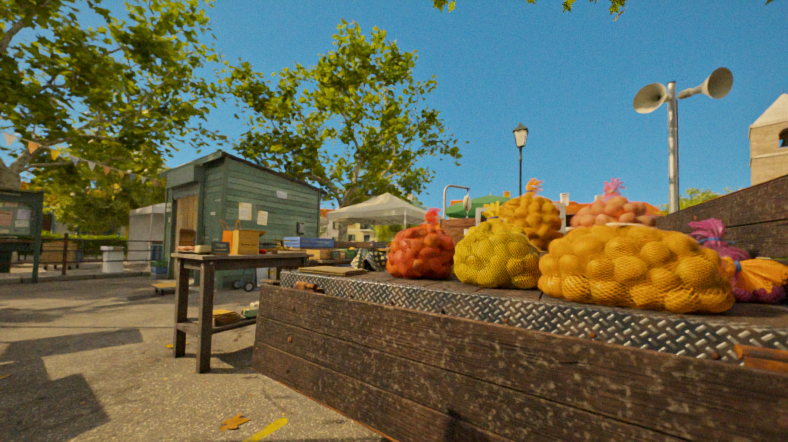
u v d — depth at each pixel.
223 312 2.266
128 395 1.582
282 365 0.998
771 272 0.542
